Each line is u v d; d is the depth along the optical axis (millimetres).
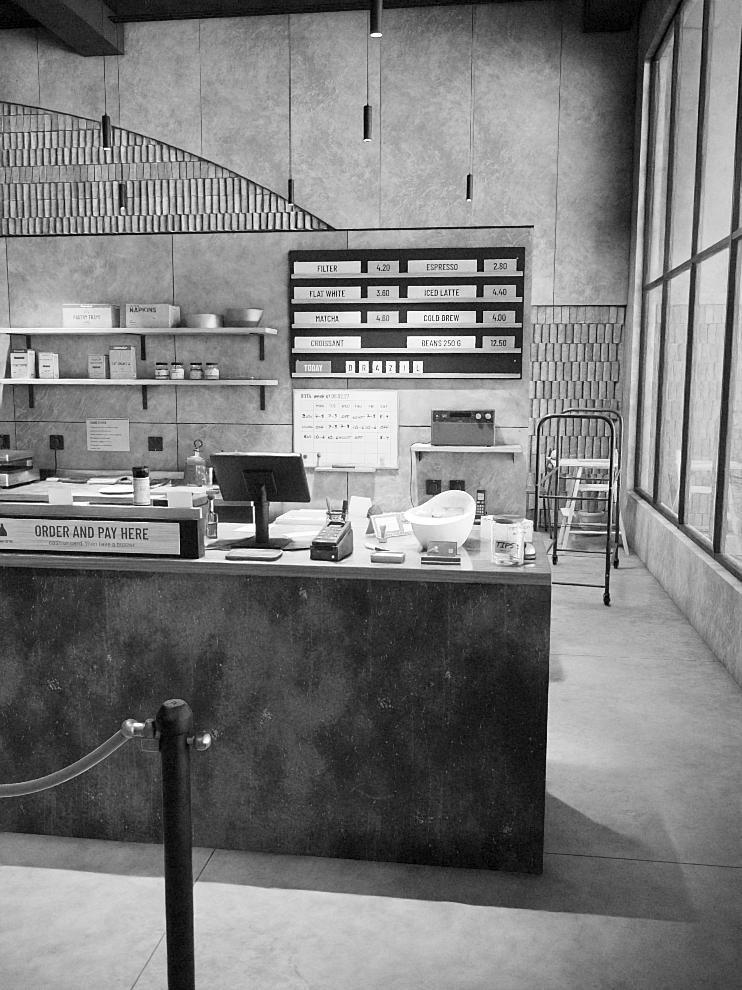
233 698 2801
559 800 3213
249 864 2785
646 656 4867
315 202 8816
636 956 2351
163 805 1567
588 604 5970
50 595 2842
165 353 5095
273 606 2743
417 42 8488
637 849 2882
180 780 1554
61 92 9024
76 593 2828
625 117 8320
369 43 8550
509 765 2705
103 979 2253
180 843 1568
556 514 7150
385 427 4960
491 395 4872
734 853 2860
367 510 4837
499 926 2476
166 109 8900
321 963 2318
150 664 2825
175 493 2775
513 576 2615
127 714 2859
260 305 4984
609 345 8669
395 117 8605
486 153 8533
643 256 8061
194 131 8890
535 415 8847
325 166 8757
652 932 2452
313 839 2826
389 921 2497
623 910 2553
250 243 4946
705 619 5144
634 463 8309
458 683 2693
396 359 4900
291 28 8632
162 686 2829
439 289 4813
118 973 2276
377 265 4842
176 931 1588
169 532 2768
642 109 7901
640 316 8132
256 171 8857
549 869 2763
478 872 2745
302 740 2787
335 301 4893
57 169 9194
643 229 8031
